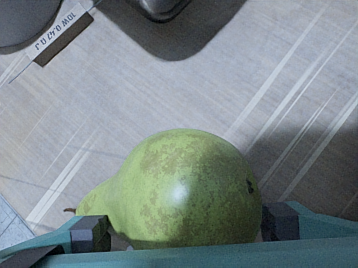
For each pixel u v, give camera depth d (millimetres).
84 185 136
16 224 1068
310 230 74
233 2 137
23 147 148
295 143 118
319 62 122
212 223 65
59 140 144
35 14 150
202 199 65
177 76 136
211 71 133
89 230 81
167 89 136
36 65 157
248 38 132
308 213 78
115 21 151
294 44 126
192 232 64
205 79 132
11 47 164
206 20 138
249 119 124
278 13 131
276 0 132
